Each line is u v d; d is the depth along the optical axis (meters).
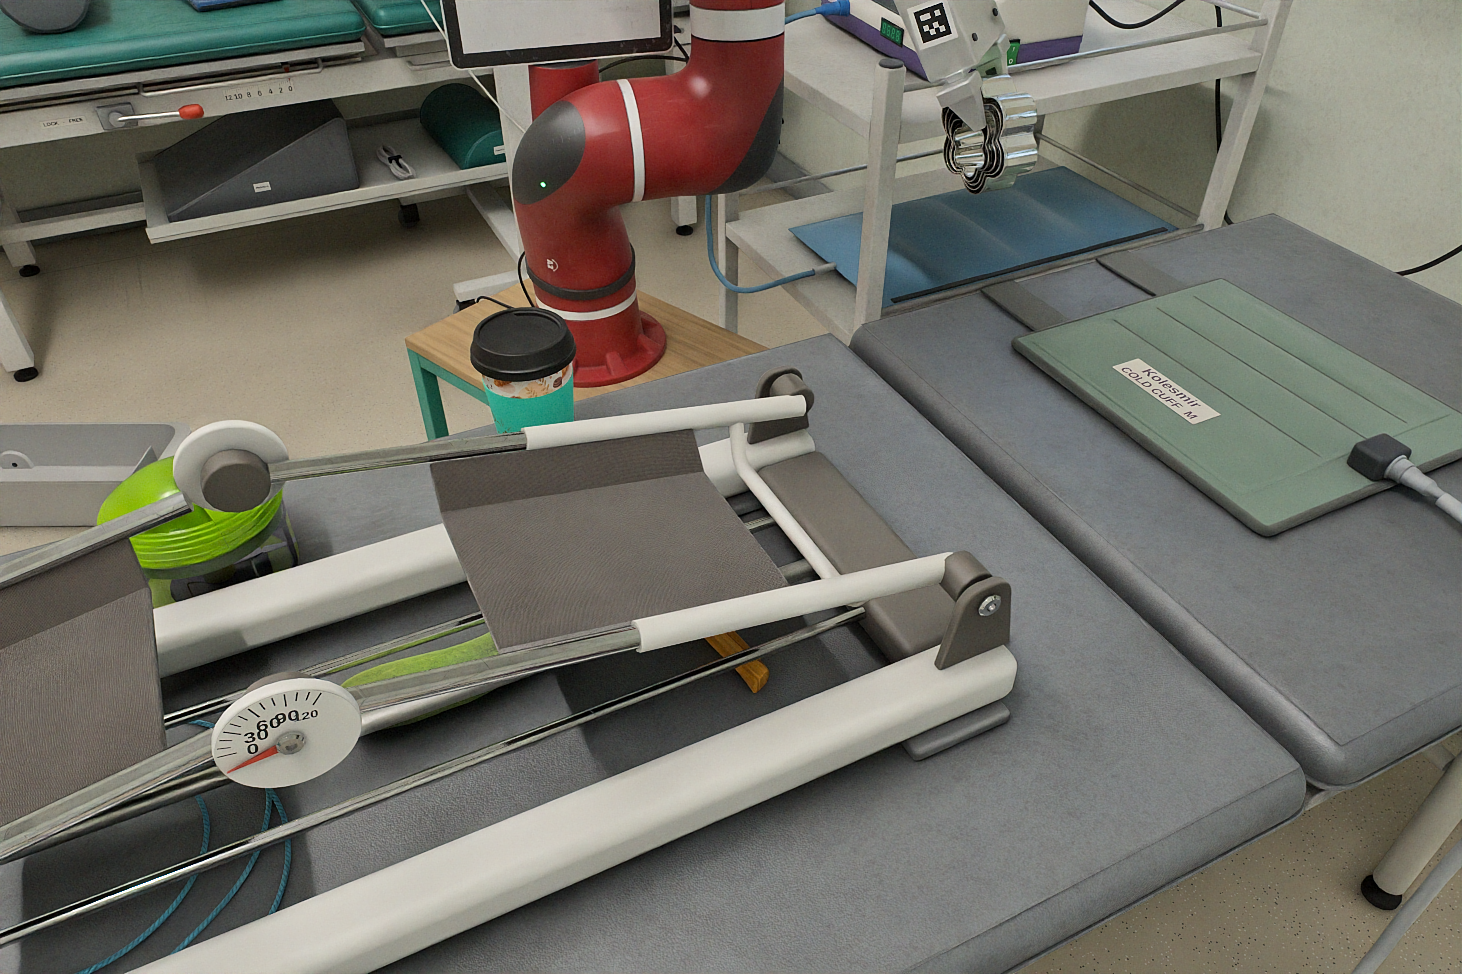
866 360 1.146
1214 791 0.700
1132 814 0.686
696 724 0.740
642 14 1.197
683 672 0.776
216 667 0.782
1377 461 0.916
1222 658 0.800
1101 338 1.107
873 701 0.689
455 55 1.171
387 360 2.242
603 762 0.716
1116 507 0.921
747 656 0.738
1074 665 0.783
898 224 1.565
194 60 1.943
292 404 2.117
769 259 1.527
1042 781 0.706
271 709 0.497
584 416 1.027
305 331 2.333
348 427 2.057
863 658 0.787
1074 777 0.708
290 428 2.055
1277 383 1.045
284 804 0.692
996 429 1.010
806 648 0.794
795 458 0.900
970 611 0.681
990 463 0.994
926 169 2.297
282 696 0.495
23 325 2.354
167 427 1.888
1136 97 1.723
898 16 1.308
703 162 1.201
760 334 2.320
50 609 0.634
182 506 0.653
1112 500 0.929
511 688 0.765
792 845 0.669
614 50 1.213
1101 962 1.240
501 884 0.596
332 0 2.062
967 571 0.687
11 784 0.552
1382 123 1.373
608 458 0.771
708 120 1.183
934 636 0.743
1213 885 1.314
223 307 2.414
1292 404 1.014
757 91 1.183
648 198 1.237
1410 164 1.356
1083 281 1.233
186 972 0.553
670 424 0.795
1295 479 0.932
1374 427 0.988
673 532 0.733
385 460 0.704
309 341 2.301
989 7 0.804
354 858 0.662
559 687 0.766
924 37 0.778
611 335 1.402
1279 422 0.994
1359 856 1.345
